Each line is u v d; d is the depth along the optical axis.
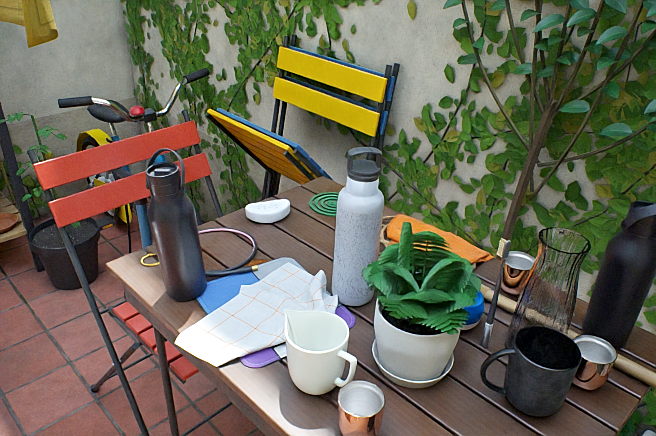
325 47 1.599
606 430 0.730
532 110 1.150
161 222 0.845
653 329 1.171
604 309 0.833
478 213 1.404
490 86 1.207
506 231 1.290
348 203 0.842
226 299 0.939
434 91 1.380
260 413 0.750
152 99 2.515
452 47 1.301
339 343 0.779
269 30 1.760
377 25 1.442
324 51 1.617
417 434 0.717
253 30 1.814
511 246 1.364
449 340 0.740
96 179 2.331
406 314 0.690
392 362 0.769
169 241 0.863
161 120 2.522
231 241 1.097
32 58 2.284
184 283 0.910
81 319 1.959
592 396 0.779
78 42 2.384
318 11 1.574
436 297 0.685
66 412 1.613
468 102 1.319
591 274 1.233
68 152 2.538
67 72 2.400
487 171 1.343
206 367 0.861
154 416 1.609
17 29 2.207
